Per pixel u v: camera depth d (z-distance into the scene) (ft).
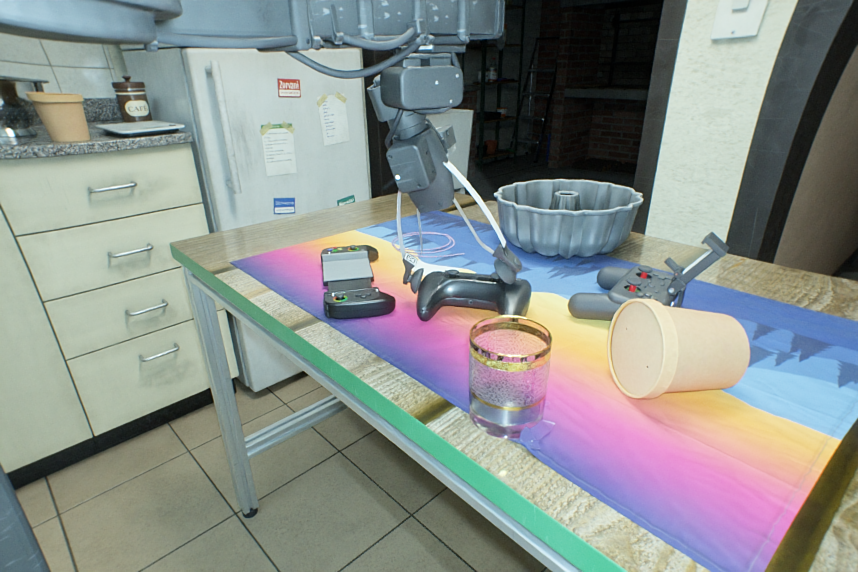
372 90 1.786
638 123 17.313
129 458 5.039
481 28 1.588
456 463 1.555
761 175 3.195
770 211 3.220
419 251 3.123
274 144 5.024
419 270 2.356
